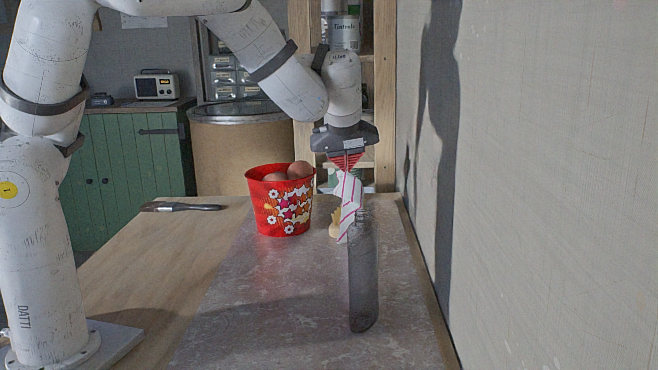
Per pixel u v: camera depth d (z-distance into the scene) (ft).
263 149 7.720
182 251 3.744
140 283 3.282
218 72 9.757
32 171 2.114
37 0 2.000
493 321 1.846
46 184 2.162
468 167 2.177
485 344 1.964
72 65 2.112
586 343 1.119
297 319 2.792
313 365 2.405
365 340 2.584
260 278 3.269
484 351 1.981
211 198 4.923
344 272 3.312
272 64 2.617
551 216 1.297
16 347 2.349
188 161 10.020
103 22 10.369
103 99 9.716
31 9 1.997
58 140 2.486
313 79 2.746
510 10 1.582
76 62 2.123
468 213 2.195
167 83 10.008
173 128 9.444
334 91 3.023
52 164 2.255
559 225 1.249
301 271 3.345
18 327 2.289
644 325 0.896
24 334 2.294
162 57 10.537
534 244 1.420
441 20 2.711
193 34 9.421
